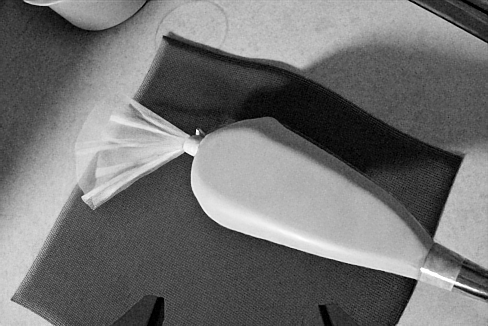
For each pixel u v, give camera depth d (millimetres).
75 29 397
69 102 375
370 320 262
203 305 294
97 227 333
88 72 378
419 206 273
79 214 340
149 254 315
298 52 327
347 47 317
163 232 317
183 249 309
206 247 305
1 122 393
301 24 333
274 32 338
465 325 247
